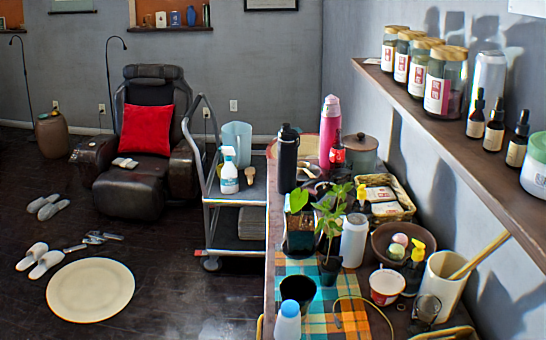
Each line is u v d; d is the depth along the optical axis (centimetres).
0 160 288.9
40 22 348.3
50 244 186.4
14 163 286.2
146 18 351.6
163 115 259.1
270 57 327.9
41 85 358.9
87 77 350.8
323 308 68.1
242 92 335.5
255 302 149.8
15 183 252.9
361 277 76.8
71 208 227.7
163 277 167.8
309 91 328.6
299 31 321.7
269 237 96.9
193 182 229.9
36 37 351.3
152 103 276.7
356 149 123.8
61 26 346.1
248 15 324.5
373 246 80.9
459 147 54.2
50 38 349.5
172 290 158.3
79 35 345.2
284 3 318.8
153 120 256.6
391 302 64.2
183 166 226.4
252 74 332.0
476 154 50.8
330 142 132.4
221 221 194.1
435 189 89.9
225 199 165.0
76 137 352.4
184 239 201.3
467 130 57.3
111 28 340.3
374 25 159.3
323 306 68.7
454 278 54.8
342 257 77.1
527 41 54.2
